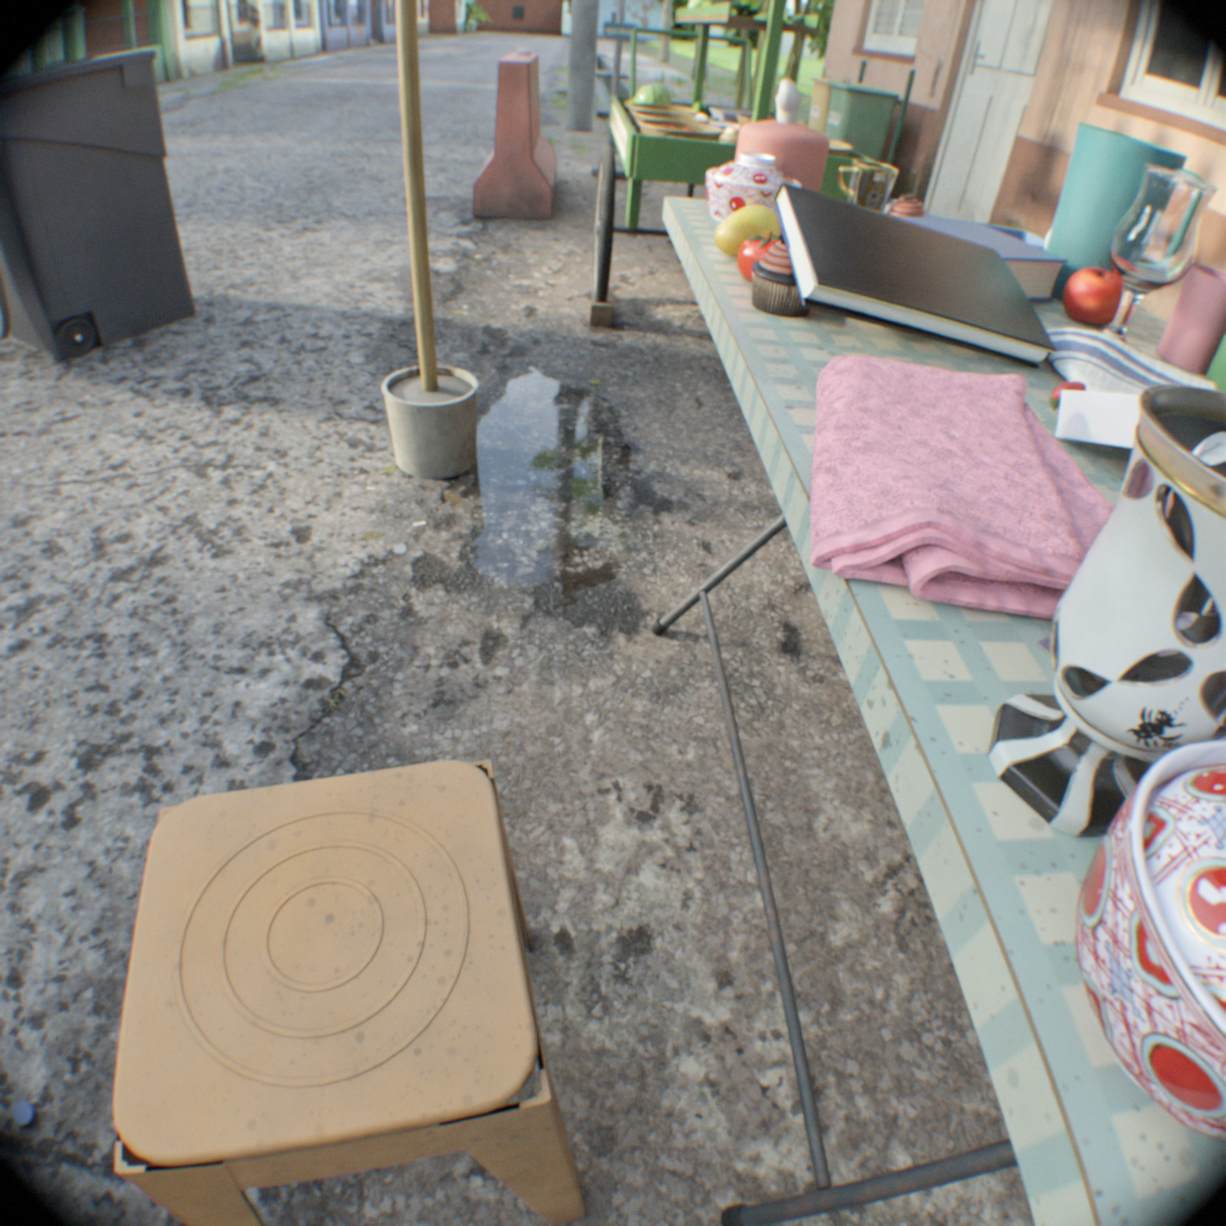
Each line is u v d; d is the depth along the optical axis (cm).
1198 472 16.6
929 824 26.2
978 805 25.4
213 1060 40.9
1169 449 17.4
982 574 32.5
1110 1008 16.6
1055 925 21.9
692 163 197.7
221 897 48.9
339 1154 40.4
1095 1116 17.5
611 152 233.6
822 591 37.7
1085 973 17.9
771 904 85.9
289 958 46.3
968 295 58.8
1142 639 19.7
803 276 55.8
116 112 186.8
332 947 47.2
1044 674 30.9
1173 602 18.7
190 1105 38.7
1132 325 77.0
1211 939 14.4
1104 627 20.9
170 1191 39.3
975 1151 55.1
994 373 58.5
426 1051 43.0
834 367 46.2
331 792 56.4
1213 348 64.5
